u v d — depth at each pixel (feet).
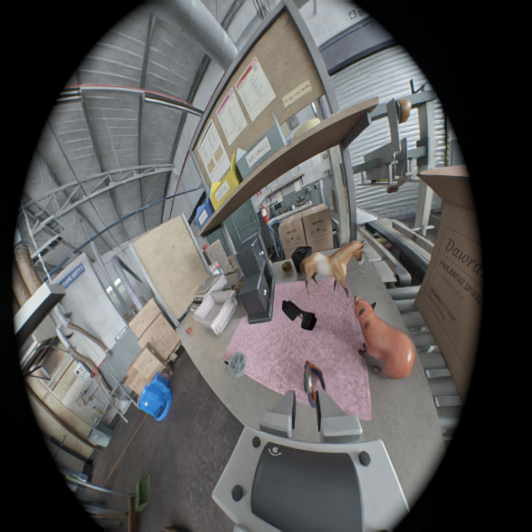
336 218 3.856
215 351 1.286
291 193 7.374
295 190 7.075
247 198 1.697
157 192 13.854
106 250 11.994
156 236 2.297
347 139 0.540
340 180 1.544
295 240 3.496
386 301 0.487
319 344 0.701
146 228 19.627
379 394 0.249
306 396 0.513
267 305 1.308
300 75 0.445
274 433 0.167
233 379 0.888
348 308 0.715
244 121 1.061
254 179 0.984
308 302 1.058
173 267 2.723
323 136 0.517
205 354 1.328
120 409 3.333
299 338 0.845
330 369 0.532
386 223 1.627
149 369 4.051
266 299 1.323
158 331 5.689
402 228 0.959
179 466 1.484
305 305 1.056
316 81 0.416
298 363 0.702
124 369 4.580
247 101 0.863
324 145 0.691
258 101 0.822
